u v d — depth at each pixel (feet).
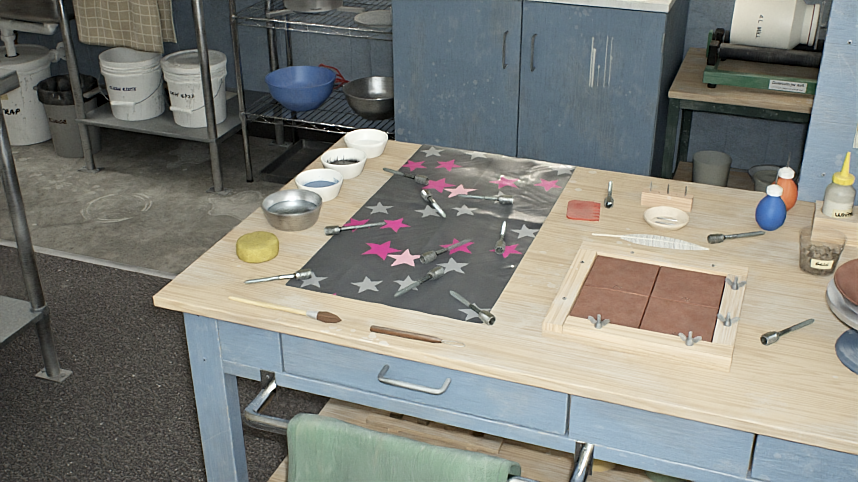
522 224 5.873
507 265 5.452
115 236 11.838
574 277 5.170
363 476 4.931
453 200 6.176
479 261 5.484
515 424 4.866
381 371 4.906
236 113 13.345
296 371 5.195
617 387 4.472
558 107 10.669
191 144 14.340
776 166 11.881
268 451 8.395
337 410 7.296
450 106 11.115
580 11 10.120
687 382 4.503
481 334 4.856
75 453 8.383
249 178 13.147
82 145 13.355
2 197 12.802
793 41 10.313
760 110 10.237
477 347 4.758
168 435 8.586
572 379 4.527
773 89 10.294
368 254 5.558
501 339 4.817
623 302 4.986
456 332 4.873
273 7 13.395
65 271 11.108
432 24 10.752
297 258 5.538
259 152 14.069
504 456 6.839
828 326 4.906
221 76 12.738
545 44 10.406
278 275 5.372
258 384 9.230
